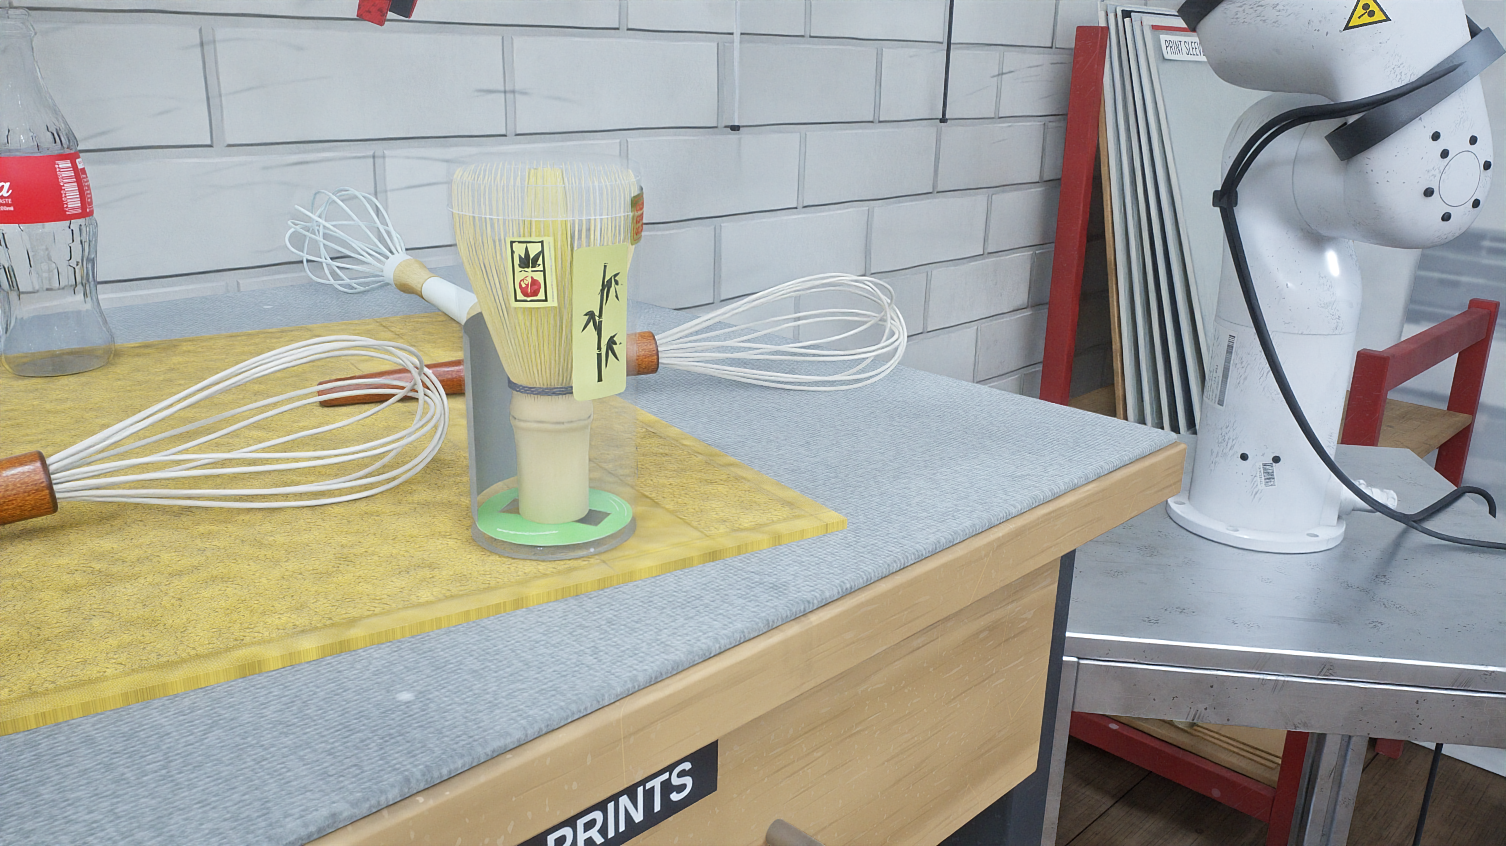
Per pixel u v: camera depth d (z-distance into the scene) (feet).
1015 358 5.358
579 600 1.224
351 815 0.884
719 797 1.296
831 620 1.253
